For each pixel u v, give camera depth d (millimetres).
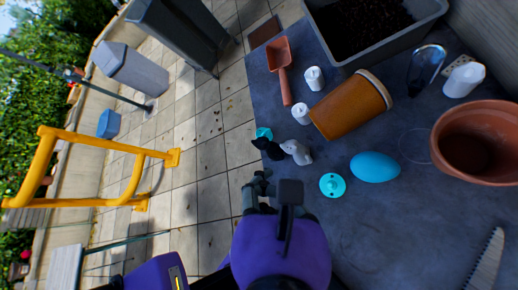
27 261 2451
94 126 3253
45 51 3323
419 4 339
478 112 241
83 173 2903
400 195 322
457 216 278
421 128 332
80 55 3937
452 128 278
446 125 261
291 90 506
